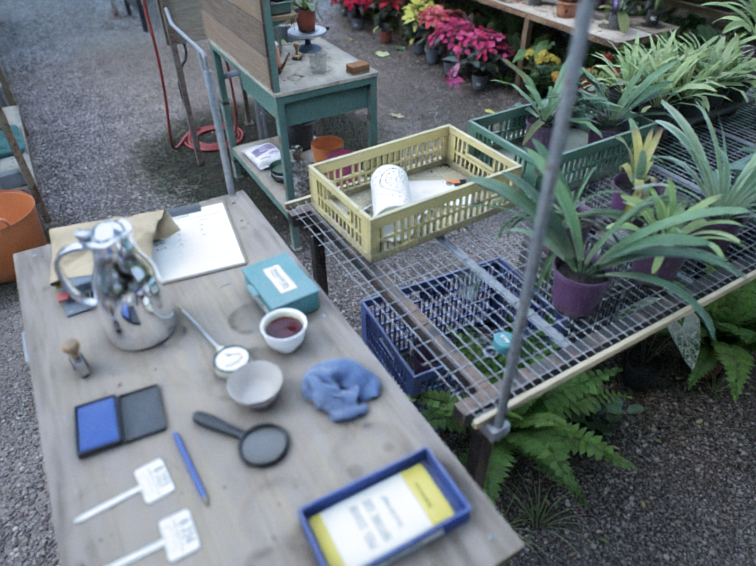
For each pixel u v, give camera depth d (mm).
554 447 1505
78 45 5418
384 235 1435
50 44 5448
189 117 3323
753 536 1709
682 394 2125
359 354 1136
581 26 625
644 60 1962
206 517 875
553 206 1427
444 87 4521
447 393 1804
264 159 3060
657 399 2106
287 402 1045
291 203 1691
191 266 1353
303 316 1135
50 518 1770
